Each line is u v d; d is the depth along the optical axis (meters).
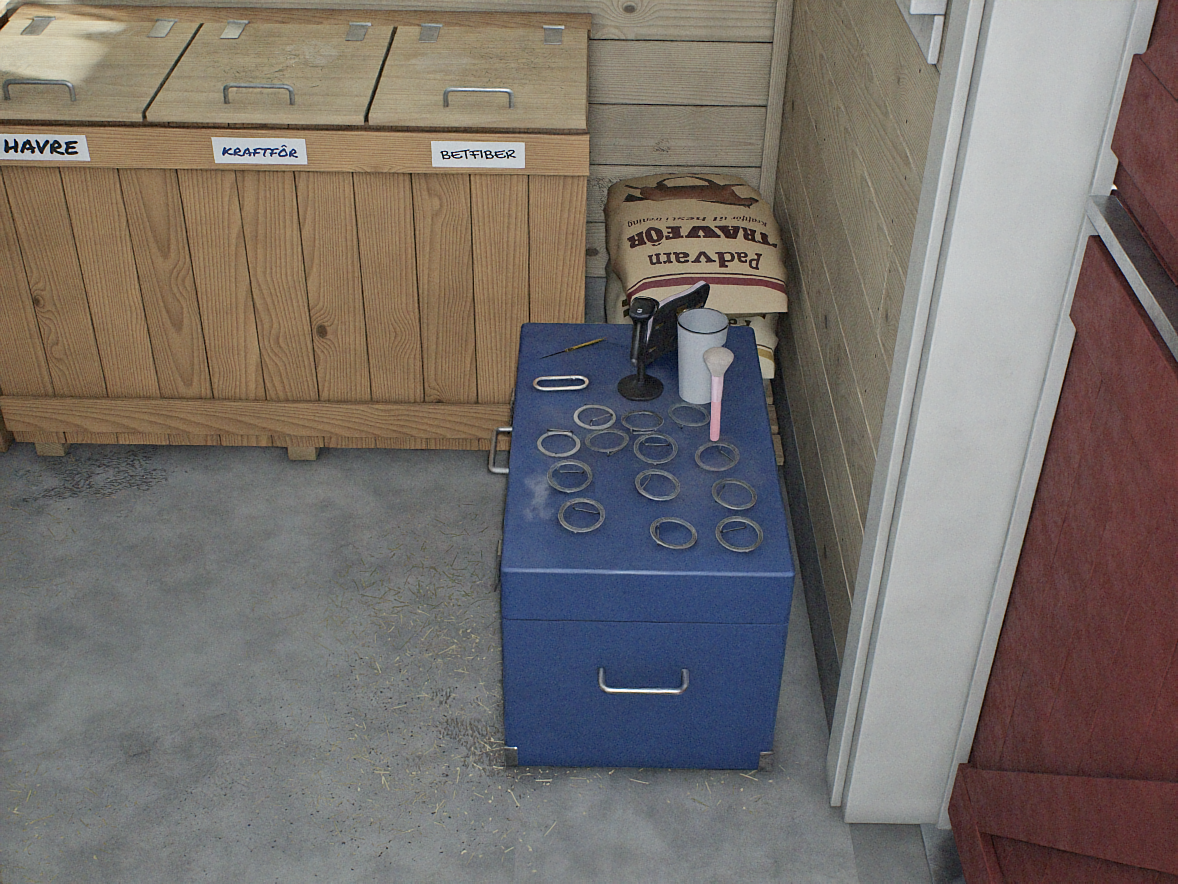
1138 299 1.533
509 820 2.291
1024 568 1.935
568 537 2.180
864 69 2.235
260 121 2.580
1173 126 1.420
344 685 2.530
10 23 2.936
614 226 2.966
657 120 3.184
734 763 2.355
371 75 2.731
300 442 3.019
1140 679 1.530
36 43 2.845
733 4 3.031
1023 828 1.863
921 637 2.058
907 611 2.029
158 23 2.941
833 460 2.450
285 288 2.803
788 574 2.120
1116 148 1.572
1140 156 1.503
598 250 3.375
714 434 2.376
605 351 2.617
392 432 2.982
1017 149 1.619
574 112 2.599
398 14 3.018
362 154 2.620
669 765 2.359
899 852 2.251
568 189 2.674
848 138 2.361
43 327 2.861
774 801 2.330
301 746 2.413
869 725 2.164
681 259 2.825
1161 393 1.439
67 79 2.694
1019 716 1.946
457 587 2.746
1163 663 1.471
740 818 2.301
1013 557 1.953
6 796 2.317
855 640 2.136
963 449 1.863
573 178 2.660
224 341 2.876
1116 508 1.607
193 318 2.845
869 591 2.052
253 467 3.050
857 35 2.299
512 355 2.888
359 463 3.067
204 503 2.947
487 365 2.902
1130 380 1.520
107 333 2.867
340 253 2.757
